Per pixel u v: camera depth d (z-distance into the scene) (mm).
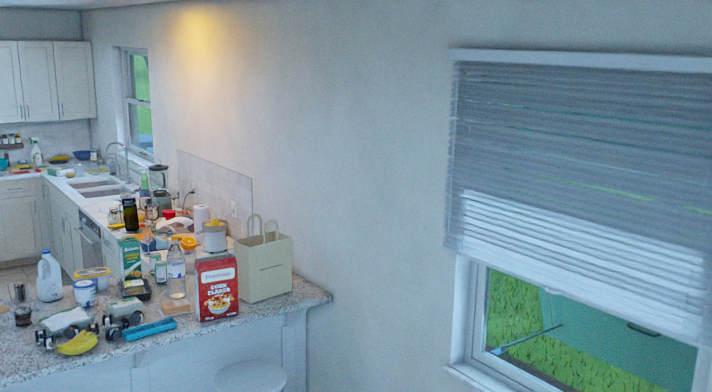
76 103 6524
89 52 6489
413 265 2801
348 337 3302
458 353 2705
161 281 3441
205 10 4189
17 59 6128
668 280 1959
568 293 2106
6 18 6284
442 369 2687
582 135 1994
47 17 6490
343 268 3256
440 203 2610
